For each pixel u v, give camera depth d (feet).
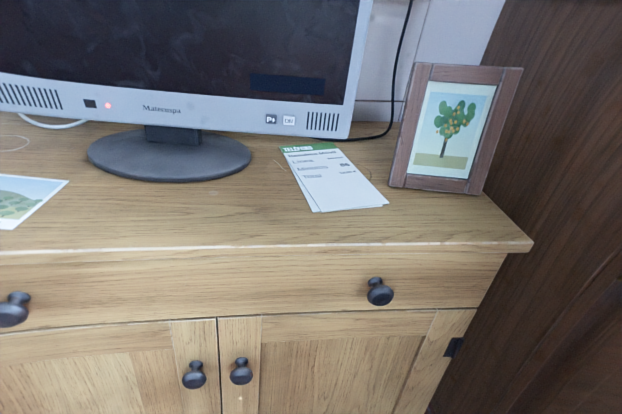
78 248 1.331
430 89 1.664
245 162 1.872
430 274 1.664
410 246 1.494
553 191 1.922
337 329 1.829
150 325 1.654
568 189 1.844
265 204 1.636
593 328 1.870
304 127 1.771
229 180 1.778
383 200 1.713
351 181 1.836
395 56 2.415
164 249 1.364
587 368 2.121
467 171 1.789
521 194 2.121
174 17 1.505
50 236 1.372
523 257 2.112
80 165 1.783
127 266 1.442
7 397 1.844
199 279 1.526
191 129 1.865
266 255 1.438
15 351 1.639
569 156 1.842
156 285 1.518
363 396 2.276
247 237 1.441
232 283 1.562
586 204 1.762
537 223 2.016
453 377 2.821
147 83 1.650
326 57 1.591
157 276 1.490
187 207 1.574
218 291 1.580
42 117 2.165
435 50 2.425
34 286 1.446
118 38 1.550
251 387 2.037
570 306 1.867
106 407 2.016
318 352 1.967
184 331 1.704
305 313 1.741
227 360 1.871
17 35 1.559
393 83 2.297
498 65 2.320
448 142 1.744
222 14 1.498
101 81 1.647
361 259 1.564
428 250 1.518
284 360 1.974
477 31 2.394
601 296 1.731
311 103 1.705
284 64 1.605
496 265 1.672
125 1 1.478
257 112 1.727
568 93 1.862
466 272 1.680
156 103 1.703
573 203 1.820
